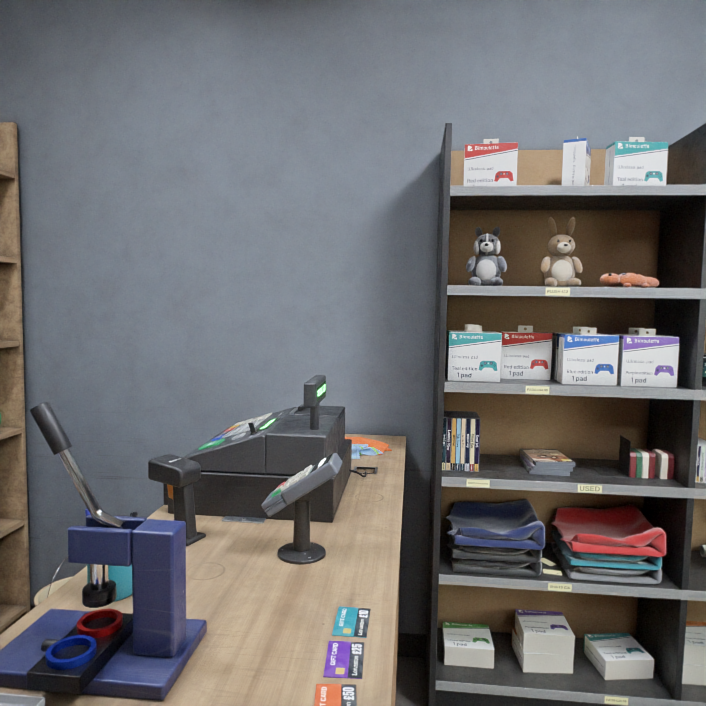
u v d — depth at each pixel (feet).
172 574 2.578
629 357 6.258
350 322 7.482
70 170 7.715
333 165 7.352
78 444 8.003
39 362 7.970
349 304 7.466
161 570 2.576
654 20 6.835
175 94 7.491
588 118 6.994
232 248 7.569
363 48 7.204
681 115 6.884
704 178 5.909
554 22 6.951
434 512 6.394
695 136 6.123
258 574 3.585
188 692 2.491
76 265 7.808
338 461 3.845
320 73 7.281
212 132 7.479
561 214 7.073
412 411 7.487
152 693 2.428
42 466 8.084
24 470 7.984
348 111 7.281
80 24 7.550
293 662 2.711
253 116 7.409
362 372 7.516
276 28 7.295
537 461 6.520
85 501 2.650
